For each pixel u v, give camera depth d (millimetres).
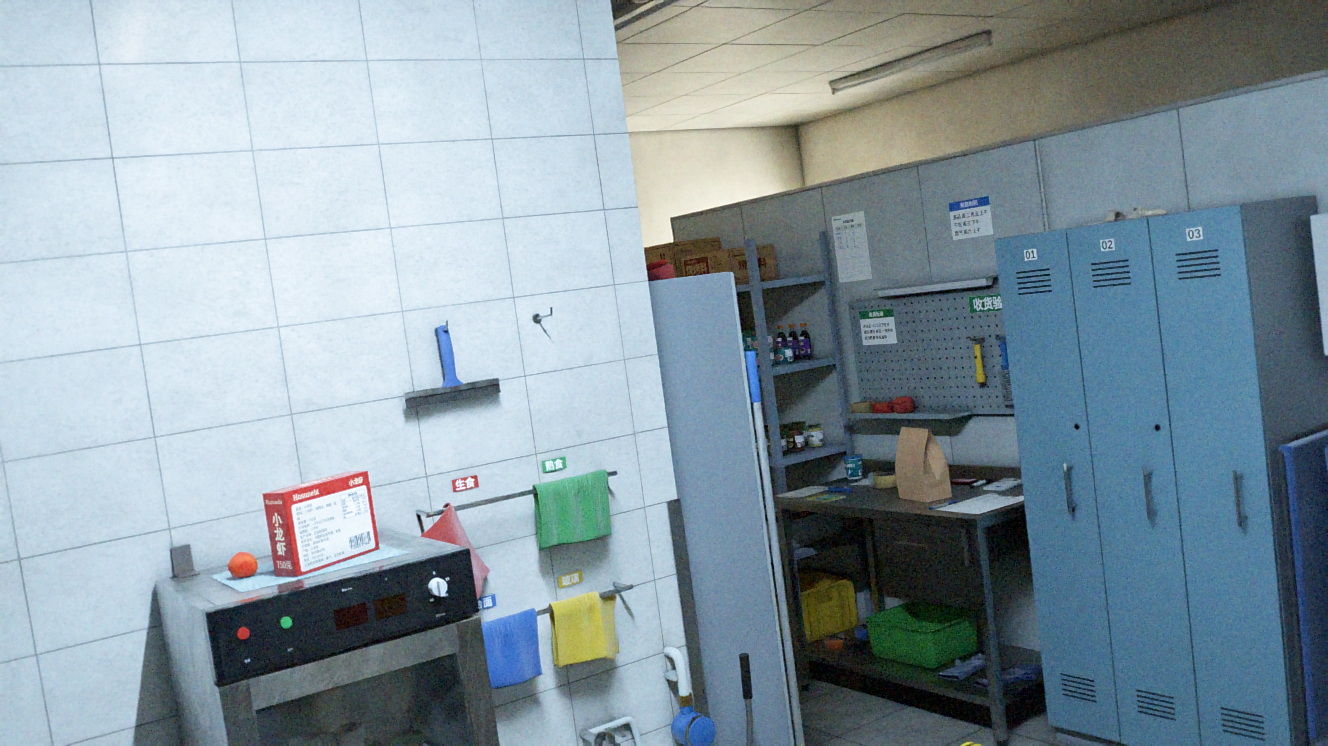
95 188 2508
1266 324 3444
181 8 2613
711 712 3517
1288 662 3473
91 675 2477
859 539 5532
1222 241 3444
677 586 3300
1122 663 3939
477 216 2998
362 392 2822
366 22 2849
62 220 2471
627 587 3120
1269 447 3437
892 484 4961
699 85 6770
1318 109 3581
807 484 5845
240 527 2658
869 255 5271
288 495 2358
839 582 5528
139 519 2540
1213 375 3528
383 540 2673
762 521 3640
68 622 2456
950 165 4818
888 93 8042
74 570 2466
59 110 2471
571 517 3011
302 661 2278
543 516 2971
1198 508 3630
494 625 2900
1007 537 4368
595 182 3189
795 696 3355
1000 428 4800
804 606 5424
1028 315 4062
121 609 2515
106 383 2511
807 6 5140
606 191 3207
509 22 3060
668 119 7907
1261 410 3421
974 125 7687
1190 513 3655
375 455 2836
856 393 5467
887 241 5169
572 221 3148
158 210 2578
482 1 3019
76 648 2463
